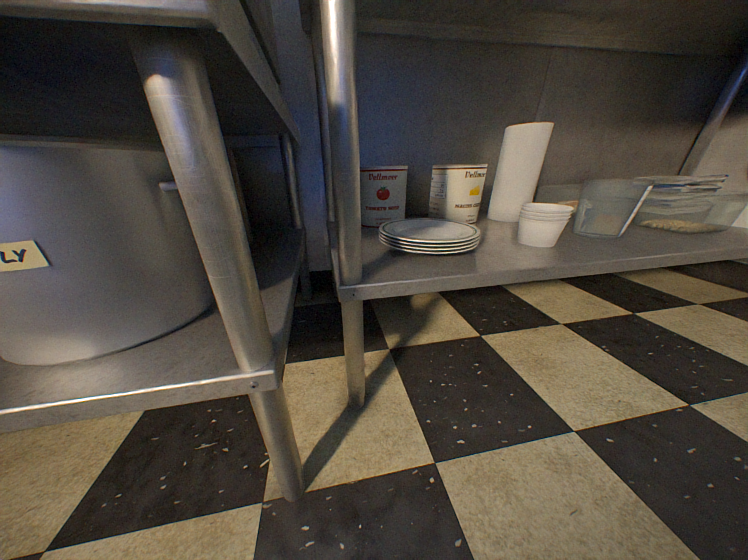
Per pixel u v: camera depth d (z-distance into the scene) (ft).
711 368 1.996
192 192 0.565
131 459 1.458
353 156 1.008
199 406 1.777
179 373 0.818
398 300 3.124
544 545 1.092
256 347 0.794
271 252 1.995
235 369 0.829
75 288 0.776
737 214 1.964
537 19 2.286
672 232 2.050
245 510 1.228
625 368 2.016
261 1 1.457
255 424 1.642
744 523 1.144
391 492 1.283
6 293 0.716
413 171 2.924
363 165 2.794
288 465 1.104
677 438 1.500
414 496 1.265
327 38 0.845
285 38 2.208
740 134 3.105
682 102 3.158
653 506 1.207
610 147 3.251
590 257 1.554
